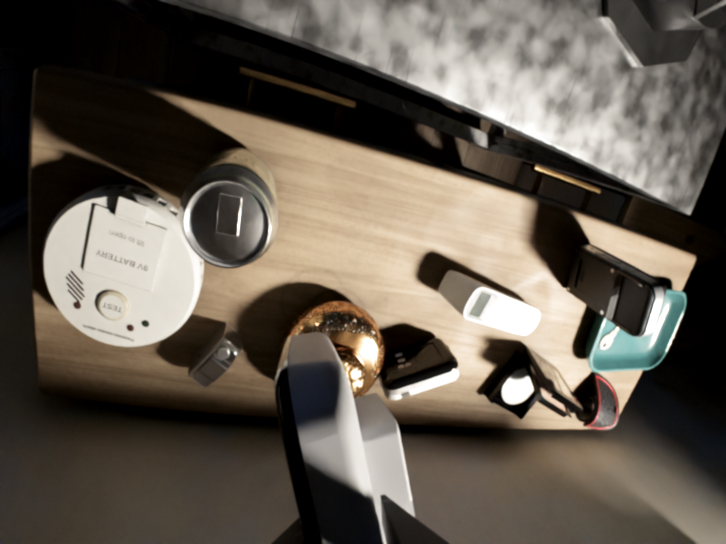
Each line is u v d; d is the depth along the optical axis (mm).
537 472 539
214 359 376
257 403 451
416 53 402
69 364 377
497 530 431
